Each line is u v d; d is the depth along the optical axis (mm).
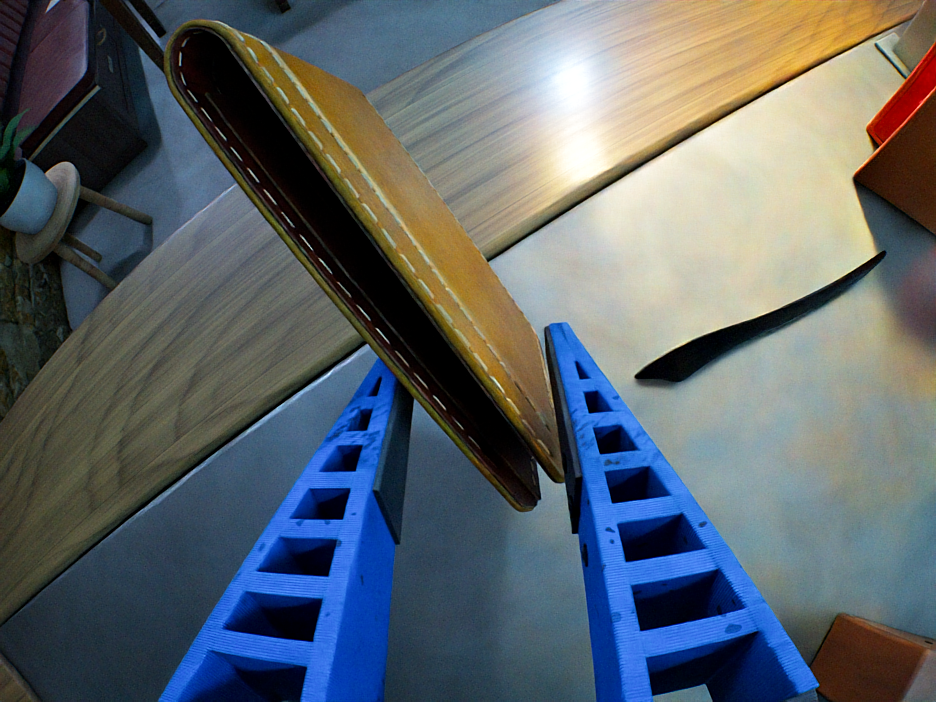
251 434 223
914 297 203
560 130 240
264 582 55
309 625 59
